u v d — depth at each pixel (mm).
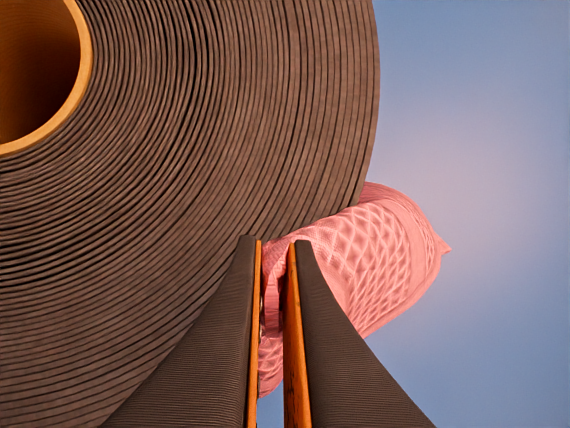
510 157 628
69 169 188
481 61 639
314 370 69
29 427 177
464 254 608
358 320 177
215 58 198
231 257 190
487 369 595
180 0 199
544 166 631
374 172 609
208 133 195
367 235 147
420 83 628
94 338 182
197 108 196
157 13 198
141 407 59
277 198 194
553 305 611
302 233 116
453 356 593
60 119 188
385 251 163
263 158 195
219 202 192
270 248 104
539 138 634
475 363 594
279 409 568
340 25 205
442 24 640
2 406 176
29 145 187
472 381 592
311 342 74
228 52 199
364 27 206
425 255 212
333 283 125
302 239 112
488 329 600
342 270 129
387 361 585
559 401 599
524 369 599
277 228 192
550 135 636
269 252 99
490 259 610
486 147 626
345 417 61
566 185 630
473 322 600
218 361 68
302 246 100
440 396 586
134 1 197
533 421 593
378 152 613
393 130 618
